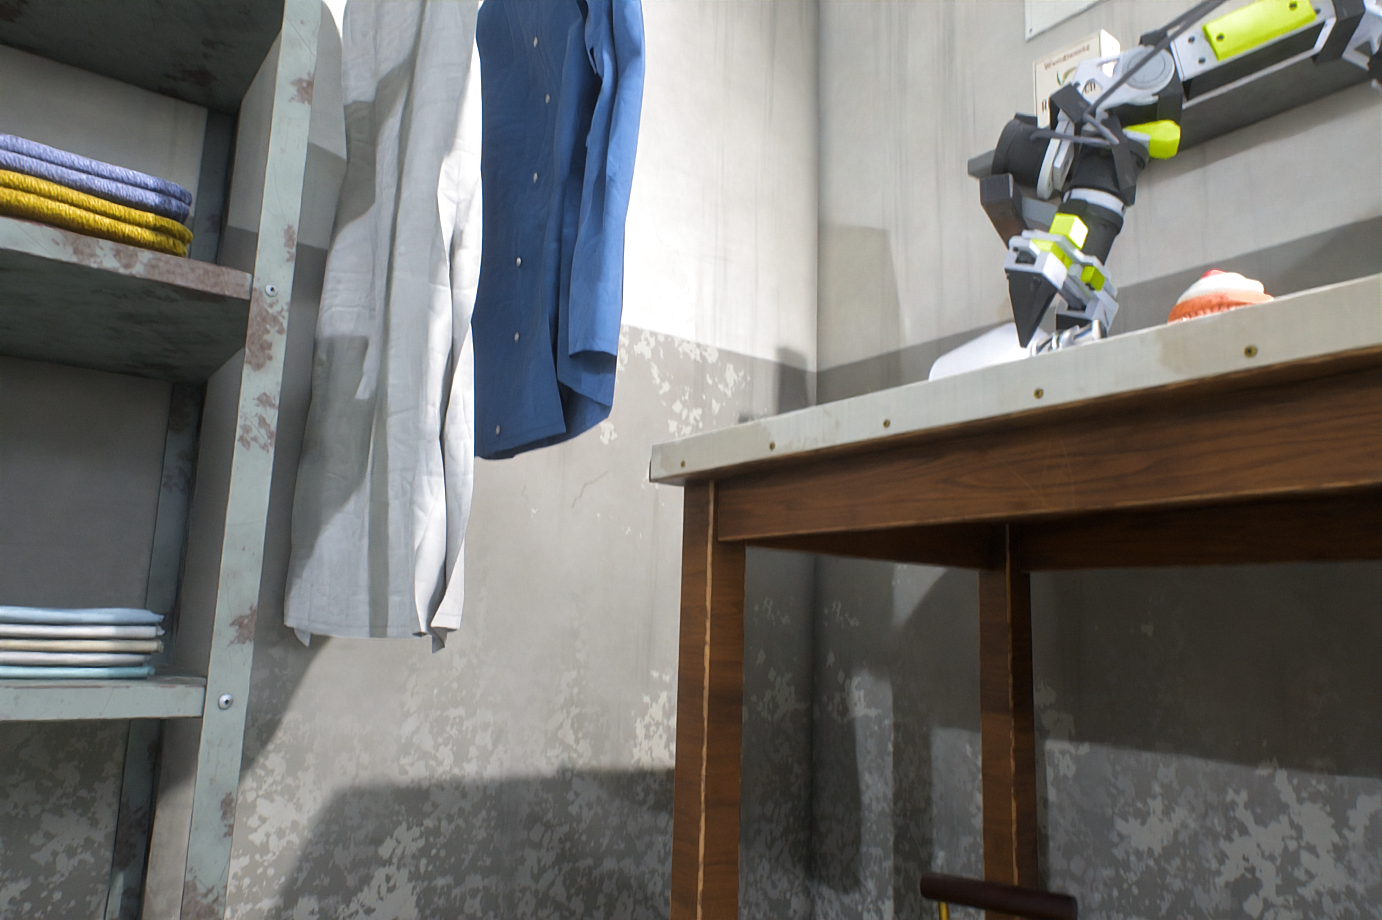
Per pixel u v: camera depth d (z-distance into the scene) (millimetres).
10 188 884
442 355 940
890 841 1639
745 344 1836
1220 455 656
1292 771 1166
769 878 1717
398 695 1369
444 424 927
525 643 1494
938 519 843
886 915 1626
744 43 1931
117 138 1243
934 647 1617
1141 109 926
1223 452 655
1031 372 735
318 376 1264
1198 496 665
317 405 1245
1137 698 1330
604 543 1599
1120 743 1341
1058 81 1435
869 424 864
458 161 974
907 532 1317
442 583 901
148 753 1178
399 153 1110
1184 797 1263
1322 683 1153
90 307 947
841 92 1986
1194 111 1274
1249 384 635
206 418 1265
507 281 1250
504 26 1400
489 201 1318
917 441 854
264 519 893
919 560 1325
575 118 1135
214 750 846
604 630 1579
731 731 1070
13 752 1103
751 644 1757
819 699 1816
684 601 1108
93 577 1170
